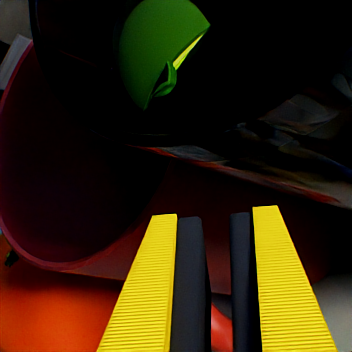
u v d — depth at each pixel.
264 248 0.063
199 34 0.128
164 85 0.122
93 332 0.288
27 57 0.249
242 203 0.217
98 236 0.262
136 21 0.137
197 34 0.128
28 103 0.255
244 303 0.059
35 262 0.221
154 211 0.198
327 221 0.247
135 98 0.135
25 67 0.250
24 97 0.254
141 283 0.061
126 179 0.284
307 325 0.054
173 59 0.129
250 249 0.064
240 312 0.059
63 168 0.265
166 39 0.130
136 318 0.057
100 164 0.276
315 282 0.265
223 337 0.199
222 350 0.200
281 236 0.064
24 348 0.289
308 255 0.249
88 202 0.269
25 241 0.234
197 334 0.057
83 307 0.286
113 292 0.291
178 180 0.198
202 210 0.208
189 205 0.204
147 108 0.133
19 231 0.237
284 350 0.052
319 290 0.267
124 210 0.279
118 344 0.055
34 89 0.255
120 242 0.201
